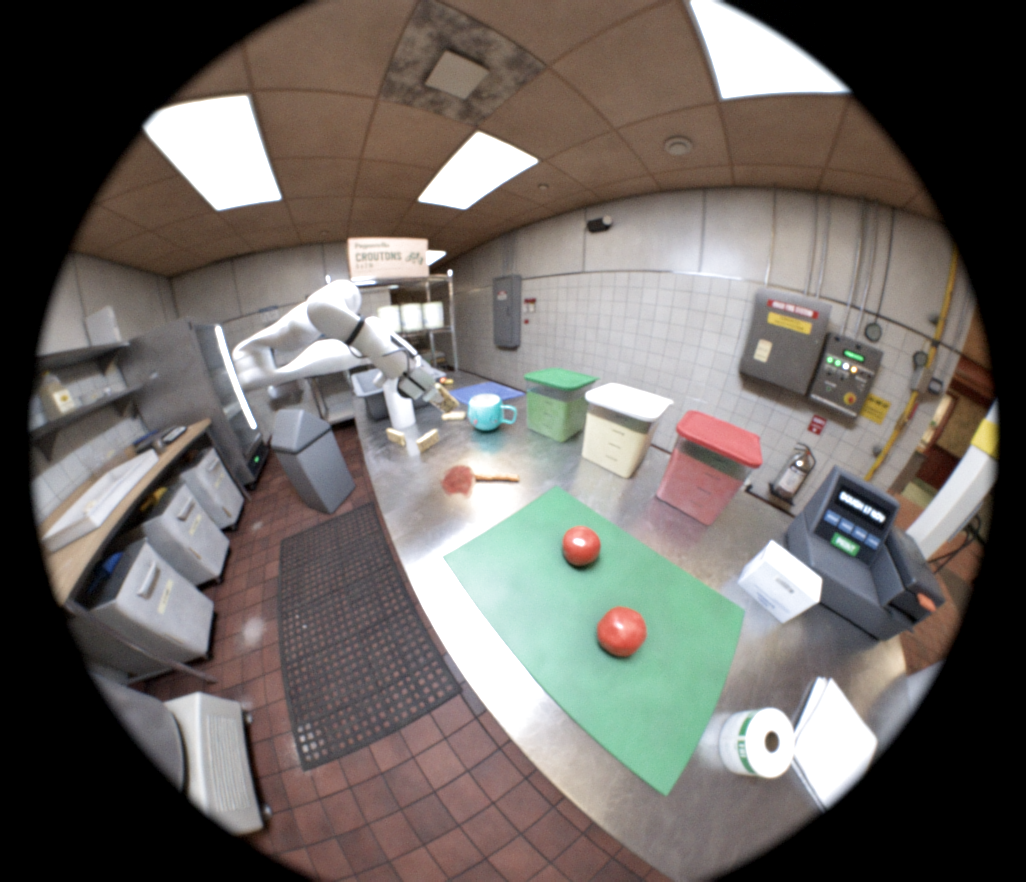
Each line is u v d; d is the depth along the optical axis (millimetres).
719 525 387
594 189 1329
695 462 380
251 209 700
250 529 1161
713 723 106
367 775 264
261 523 1240
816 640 123
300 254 1717
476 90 411
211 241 715
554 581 315
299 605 819
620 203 1425
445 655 774
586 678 190
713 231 1017
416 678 661
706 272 1218
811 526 238
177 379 747
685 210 1080
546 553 361
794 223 546
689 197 997
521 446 686
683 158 670
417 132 645
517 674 207
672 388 1837
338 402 2907
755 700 106
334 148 565
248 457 1442
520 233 2432
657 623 237
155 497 427
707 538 364
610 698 164
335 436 2553
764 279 904
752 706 102
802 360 803
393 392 717
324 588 950
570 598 289
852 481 183
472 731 496
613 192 1320
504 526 413
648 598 273
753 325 999
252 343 282
